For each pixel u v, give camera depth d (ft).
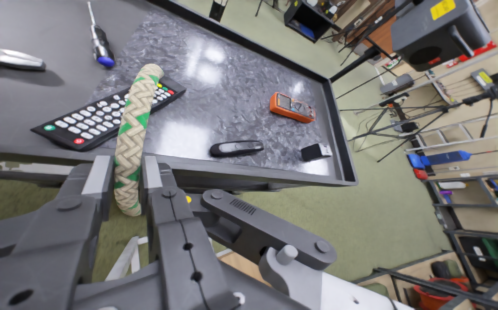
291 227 0.222
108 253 2.490
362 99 10.088
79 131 0.649
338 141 1.598
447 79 10.357
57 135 0.616
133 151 0.269
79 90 0.776
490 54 5.241
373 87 12.139
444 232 7.840
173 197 0.218
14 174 1.163
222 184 1.939
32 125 0.650
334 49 11.531
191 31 1.296
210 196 0.239
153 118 0.876
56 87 0.738
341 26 13.399
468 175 8.418
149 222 0.225
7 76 0.676
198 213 0.227
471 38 1.851
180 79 1.060
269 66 1.615
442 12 1.837
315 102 1.763
